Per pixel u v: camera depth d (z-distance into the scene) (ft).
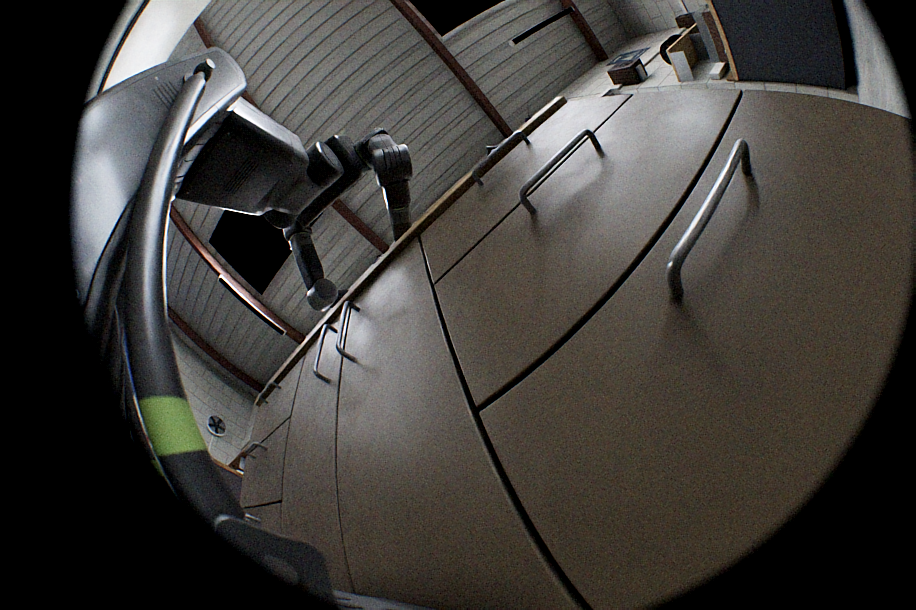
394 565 0.188
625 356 0.467
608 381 0.449
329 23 6.518
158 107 0.205
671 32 7.965
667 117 0.965
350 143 2.660
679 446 0.252
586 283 0.689
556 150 1.443
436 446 0.533
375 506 0.397
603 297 0.624
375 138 2.445
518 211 1.220
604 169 1.017
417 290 1.281
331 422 0.838
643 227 0.687
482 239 1.261
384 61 7.764
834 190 0.252
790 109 0.464
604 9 10.036
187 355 5.675
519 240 1.048
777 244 0.351
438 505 0.365
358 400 0.871
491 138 10.074
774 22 1.697
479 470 0.422
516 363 0.631
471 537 0.262
